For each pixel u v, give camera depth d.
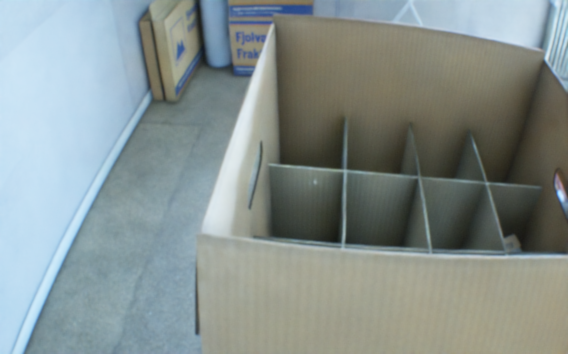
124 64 2.031
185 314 1.369
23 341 1.179
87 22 1.610
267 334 0.265
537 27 2.337
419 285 0.246
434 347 0.252
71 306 1.354
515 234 0.533
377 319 0.254
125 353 1.237
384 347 0.256
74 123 1.599
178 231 1.653
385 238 0.574
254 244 0.257
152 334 1.301
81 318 1.320
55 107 1.439
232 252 0.260
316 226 0.577
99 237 1.619
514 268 0.236
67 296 1.385
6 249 1.135
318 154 0.648
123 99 2.061
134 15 2.075
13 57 1.124
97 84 1.772
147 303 1.394
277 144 0.620
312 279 0.255
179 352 1.258
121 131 2.067
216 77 2.570
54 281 1.431
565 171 0.414
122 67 2.012
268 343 0.266
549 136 0.463
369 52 0.530
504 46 0.483
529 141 0.530
